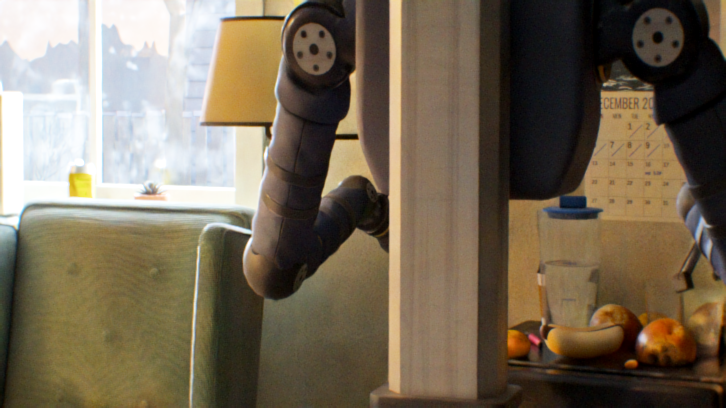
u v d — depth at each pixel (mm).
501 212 1495
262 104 2440
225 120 2456
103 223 2818
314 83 1736
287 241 1856
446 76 1475
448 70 1474
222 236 2465
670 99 1574
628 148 2586
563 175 1548
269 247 1864
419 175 1491
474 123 1467
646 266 2585
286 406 2954
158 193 3018
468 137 1470
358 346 2869
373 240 2841
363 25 1617
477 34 1460
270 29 2462
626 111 2584
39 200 2924
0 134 3160
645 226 2582
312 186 1817
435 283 1491
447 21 1471
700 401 2014
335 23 1698
